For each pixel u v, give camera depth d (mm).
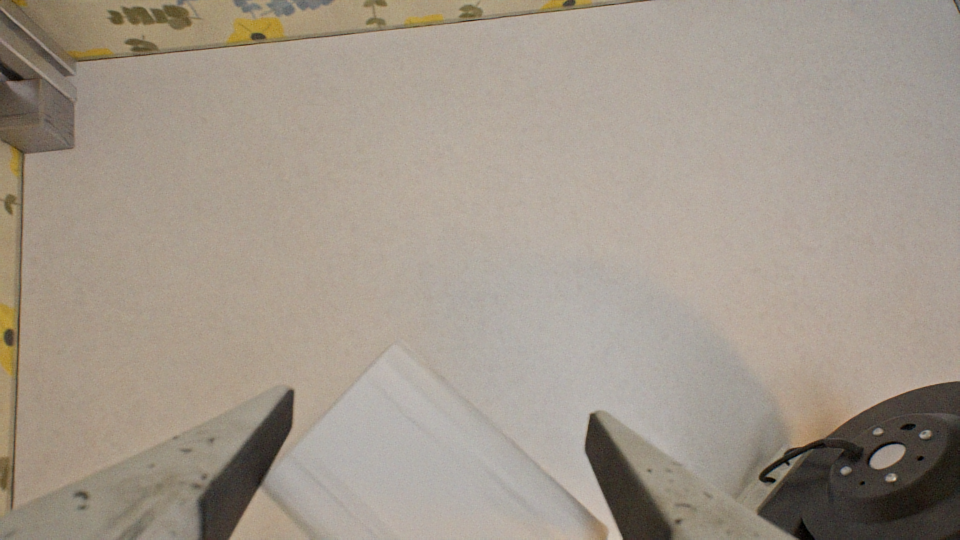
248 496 103
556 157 449
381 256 416
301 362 392
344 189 429
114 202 413
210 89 444
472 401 392
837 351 421
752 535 88
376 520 103
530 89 464
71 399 375
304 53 458
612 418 131
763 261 436
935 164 471
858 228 450
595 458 127
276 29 447
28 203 409
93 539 71
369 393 111
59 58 419
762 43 492
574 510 110
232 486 93
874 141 473
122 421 374
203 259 407
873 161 467
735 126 468
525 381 399
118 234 407
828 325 426
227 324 395
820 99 481
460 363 399
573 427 392
